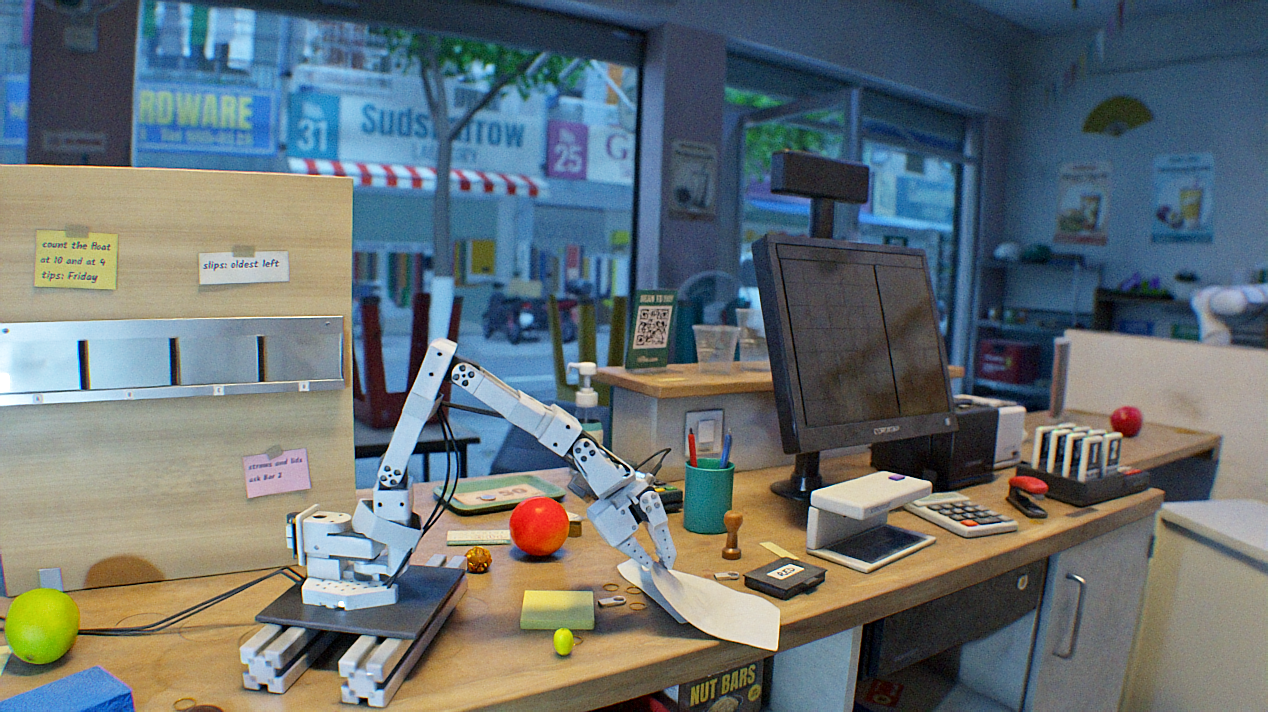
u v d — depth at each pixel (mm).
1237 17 4054
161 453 794
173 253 776
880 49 4712
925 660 1369
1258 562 1416
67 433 737
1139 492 1336
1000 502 1270
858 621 874
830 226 1249
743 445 1439
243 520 852
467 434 2513
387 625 660
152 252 764
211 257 798
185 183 773
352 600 685
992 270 5639
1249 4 3979
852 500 964
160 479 796
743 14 4105
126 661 628
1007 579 1083
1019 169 5519
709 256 4191
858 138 4763
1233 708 1438
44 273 706
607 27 3907
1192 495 2010
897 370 1204
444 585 757
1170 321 4605
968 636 1047
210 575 839
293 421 871
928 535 1096
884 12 4695
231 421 833
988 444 1382
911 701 1244
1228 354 1913
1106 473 1280
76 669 601
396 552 708
